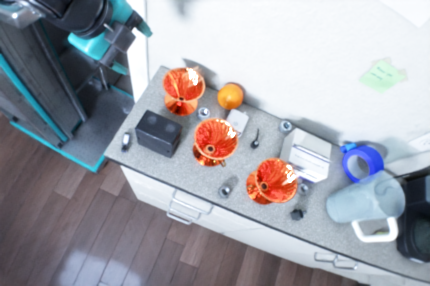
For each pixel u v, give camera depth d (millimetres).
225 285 1333
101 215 1336
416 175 749
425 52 404
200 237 1411
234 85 681
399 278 1155
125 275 1242
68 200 1324
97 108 1437
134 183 917
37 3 208
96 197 1368
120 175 1449
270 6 460
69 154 1293
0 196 1234
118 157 599
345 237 649
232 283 1346
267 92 684
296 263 1470
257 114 748
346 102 605
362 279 1406
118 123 1430
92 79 1507
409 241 647
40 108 981
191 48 639
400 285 1172
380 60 463
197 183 618
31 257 1160
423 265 668
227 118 686
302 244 804
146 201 1285
